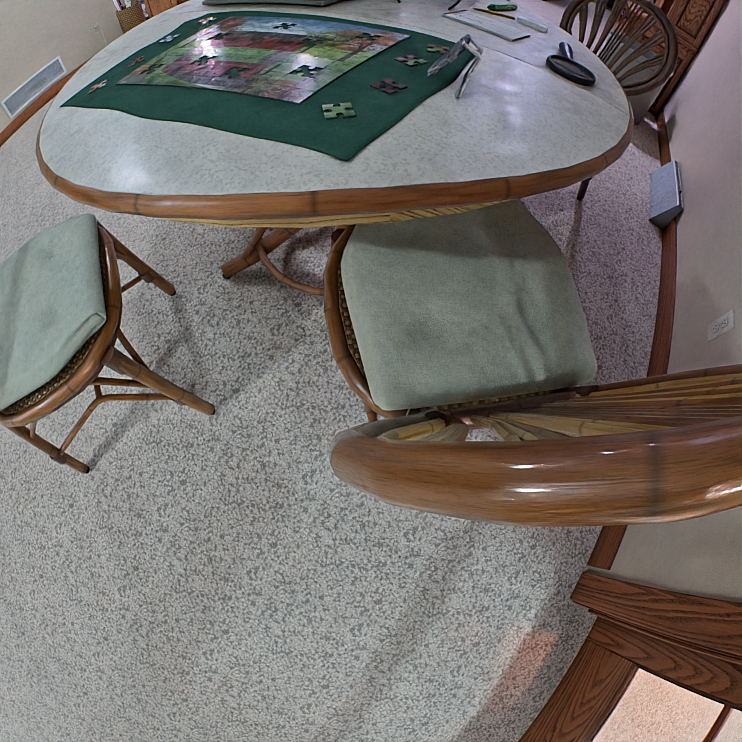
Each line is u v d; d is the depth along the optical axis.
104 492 0.891
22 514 0.841
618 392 0.422
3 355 0.485
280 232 0.973
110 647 0.752
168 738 0.672
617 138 0.335
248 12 0.426
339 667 0.794
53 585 0.787
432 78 0.337
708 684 0.342
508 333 0.514
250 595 0.842
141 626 0.787
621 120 0.354
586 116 0.343
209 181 0.276
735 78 0.654
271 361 1.022
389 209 0.289
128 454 0.927
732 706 0.251
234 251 1.124
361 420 0.985
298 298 1.080
